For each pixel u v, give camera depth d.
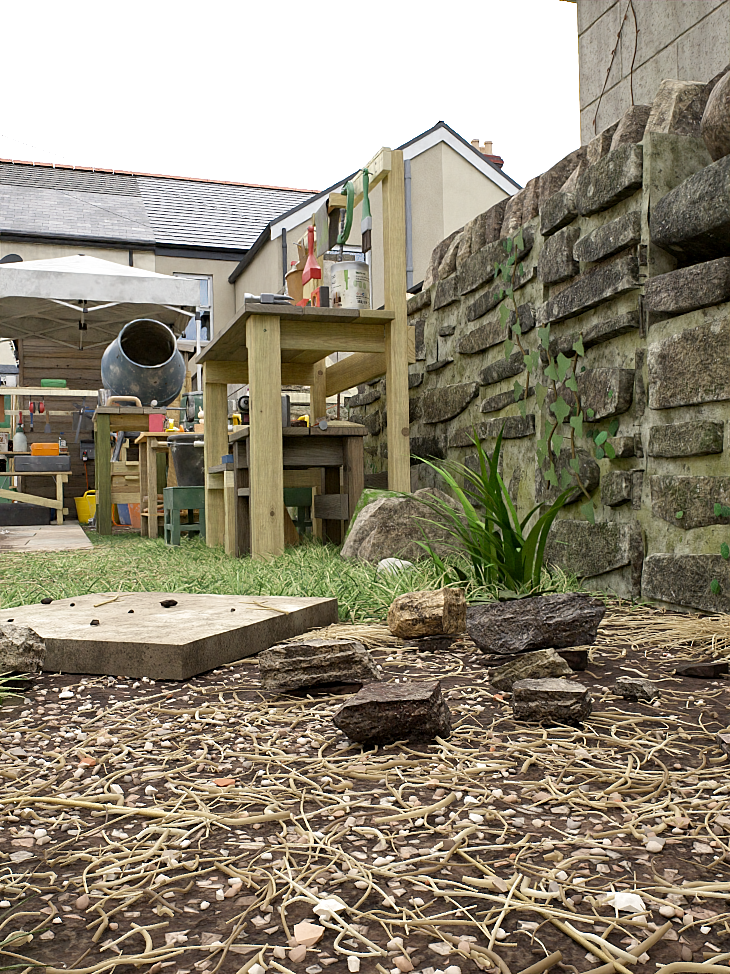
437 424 2.459
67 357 9.523
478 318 2.232
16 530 6.058
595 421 1.624
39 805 0.539
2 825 0.511
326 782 0.561
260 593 1.405
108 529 4.639
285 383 2.925
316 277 2.741
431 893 0.414
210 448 2.860
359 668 0.826
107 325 9.479
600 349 1.632
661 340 1.411
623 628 1.195
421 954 0.359
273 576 1.526
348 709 0.641
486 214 2.398
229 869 0.437
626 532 1.500
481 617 0.966
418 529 1.930
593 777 0.581
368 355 2.578
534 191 2.127
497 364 2.060
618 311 1.568
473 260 2.213
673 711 0.721
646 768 0.594
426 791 0.559
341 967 0.351
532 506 1.896
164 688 0.874
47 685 0.905
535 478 1.842
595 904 0.391
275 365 2.164
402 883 0.425
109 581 1.968
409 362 2.285
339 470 2.535
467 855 0.446
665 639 1.091
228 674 0.939
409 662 0.980
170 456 4.021
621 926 0.378
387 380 2.300
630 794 0.542
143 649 0.915
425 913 0.393
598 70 2.450
